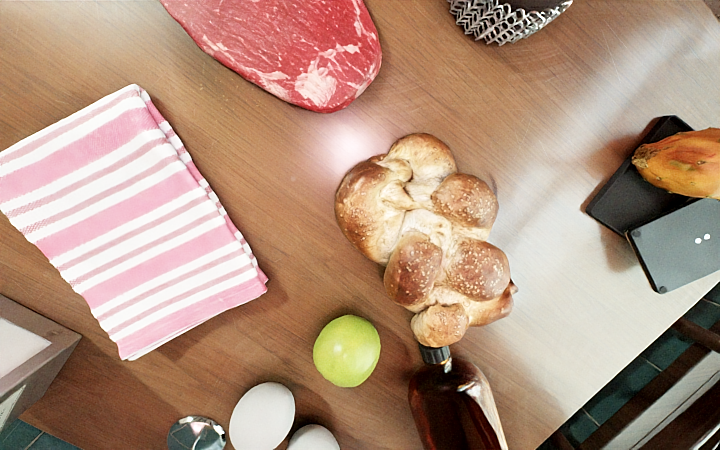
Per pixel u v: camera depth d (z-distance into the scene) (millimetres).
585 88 284
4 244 291
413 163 260
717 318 673
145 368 330
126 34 254
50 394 332
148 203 276
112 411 341
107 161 266
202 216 275
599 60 279
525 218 312
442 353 309
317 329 330
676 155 259
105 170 268
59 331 305
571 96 285
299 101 259
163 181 271
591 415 751
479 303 279
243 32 244
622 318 347
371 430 367
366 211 245
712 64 285
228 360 334
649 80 285
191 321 297
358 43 249
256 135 279
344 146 285
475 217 240
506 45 271
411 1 259
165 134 266
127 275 292
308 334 331
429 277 241
